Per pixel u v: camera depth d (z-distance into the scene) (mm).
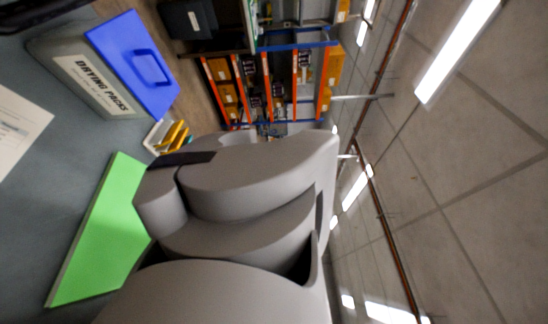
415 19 2333
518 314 1362
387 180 3161
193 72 2007
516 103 1336
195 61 2061
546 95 1175
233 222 53
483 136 1578
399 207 2842
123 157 313
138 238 338
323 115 8355
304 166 61
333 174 95
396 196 2911
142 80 257
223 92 2320
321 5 5124
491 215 1535
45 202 216
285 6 1959
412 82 2443
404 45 2572
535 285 1260
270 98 2334
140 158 361
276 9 1947
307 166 62
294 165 59
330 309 6836
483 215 1600
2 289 180
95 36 193
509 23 1354
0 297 178
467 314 1773
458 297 1867
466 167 1742
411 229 2575
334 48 2018
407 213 2652
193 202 53
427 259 2287
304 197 63
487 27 1506
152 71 277
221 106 2453
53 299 212
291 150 73
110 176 289
